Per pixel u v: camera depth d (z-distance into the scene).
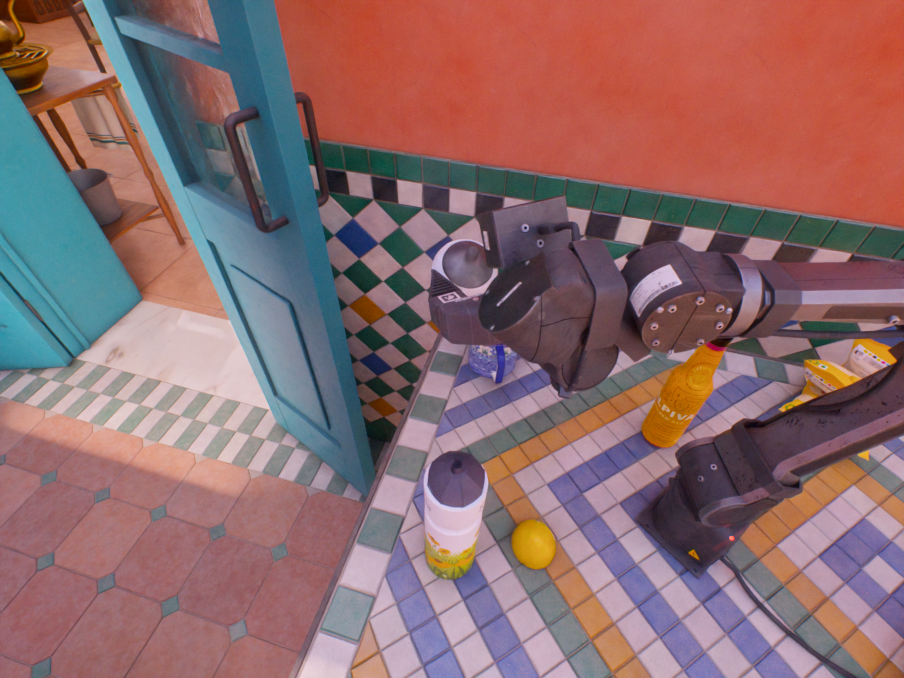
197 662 1.117
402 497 0.634
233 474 1.453
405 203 0.870
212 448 1.514
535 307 0.289
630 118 0.672
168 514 1.361
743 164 0.674
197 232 0.996
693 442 0.536
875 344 0.672
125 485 1.420
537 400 0.753
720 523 0.512
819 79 0.583
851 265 0.319
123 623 1.169
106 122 1.973
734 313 0.300
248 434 1.556
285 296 0.928
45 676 1.092
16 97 1.411
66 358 1.716
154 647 1.136
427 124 0.760
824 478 0.669
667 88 0.634
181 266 2.165
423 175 0.820
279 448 1.520
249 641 1.149
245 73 0.572
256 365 1.316
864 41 0.548
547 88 0.674
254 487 1.425
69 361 1.730
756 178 0.682
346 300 1.106
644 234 0.784
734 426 0.512
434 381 0.774
